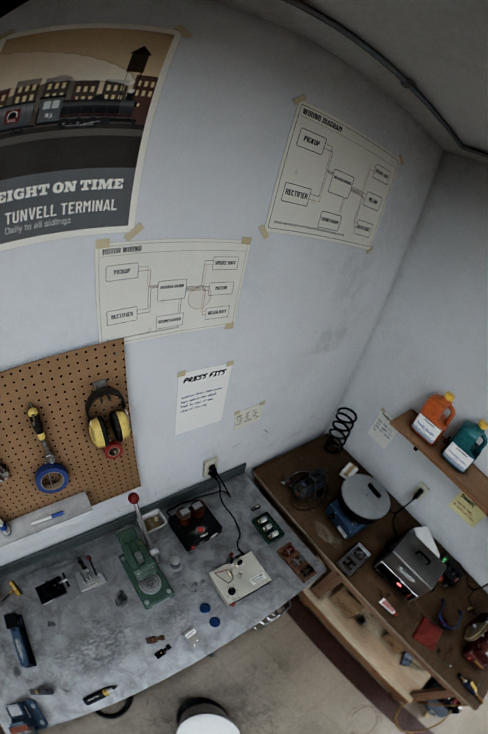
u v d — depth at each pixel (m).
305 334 1.212
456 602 1.296
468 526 1.404
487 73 0.183
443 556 1.466
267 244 0.794
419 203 1.028
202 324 0.859
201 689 1.401
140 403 0.904
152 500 1.295
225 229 0.681
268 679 1.544
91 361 0.672
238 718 1.300
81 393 0.709
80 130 0.290
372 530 1.558
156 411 0.973
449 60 0.207
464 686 0.928
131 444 0.961
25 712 0.465
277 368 1.250
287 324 1.102
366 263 1.127
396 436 1.642
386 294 1.389
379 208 0.929
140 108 0.322
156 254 0.616
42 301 0.501
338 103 0.510
